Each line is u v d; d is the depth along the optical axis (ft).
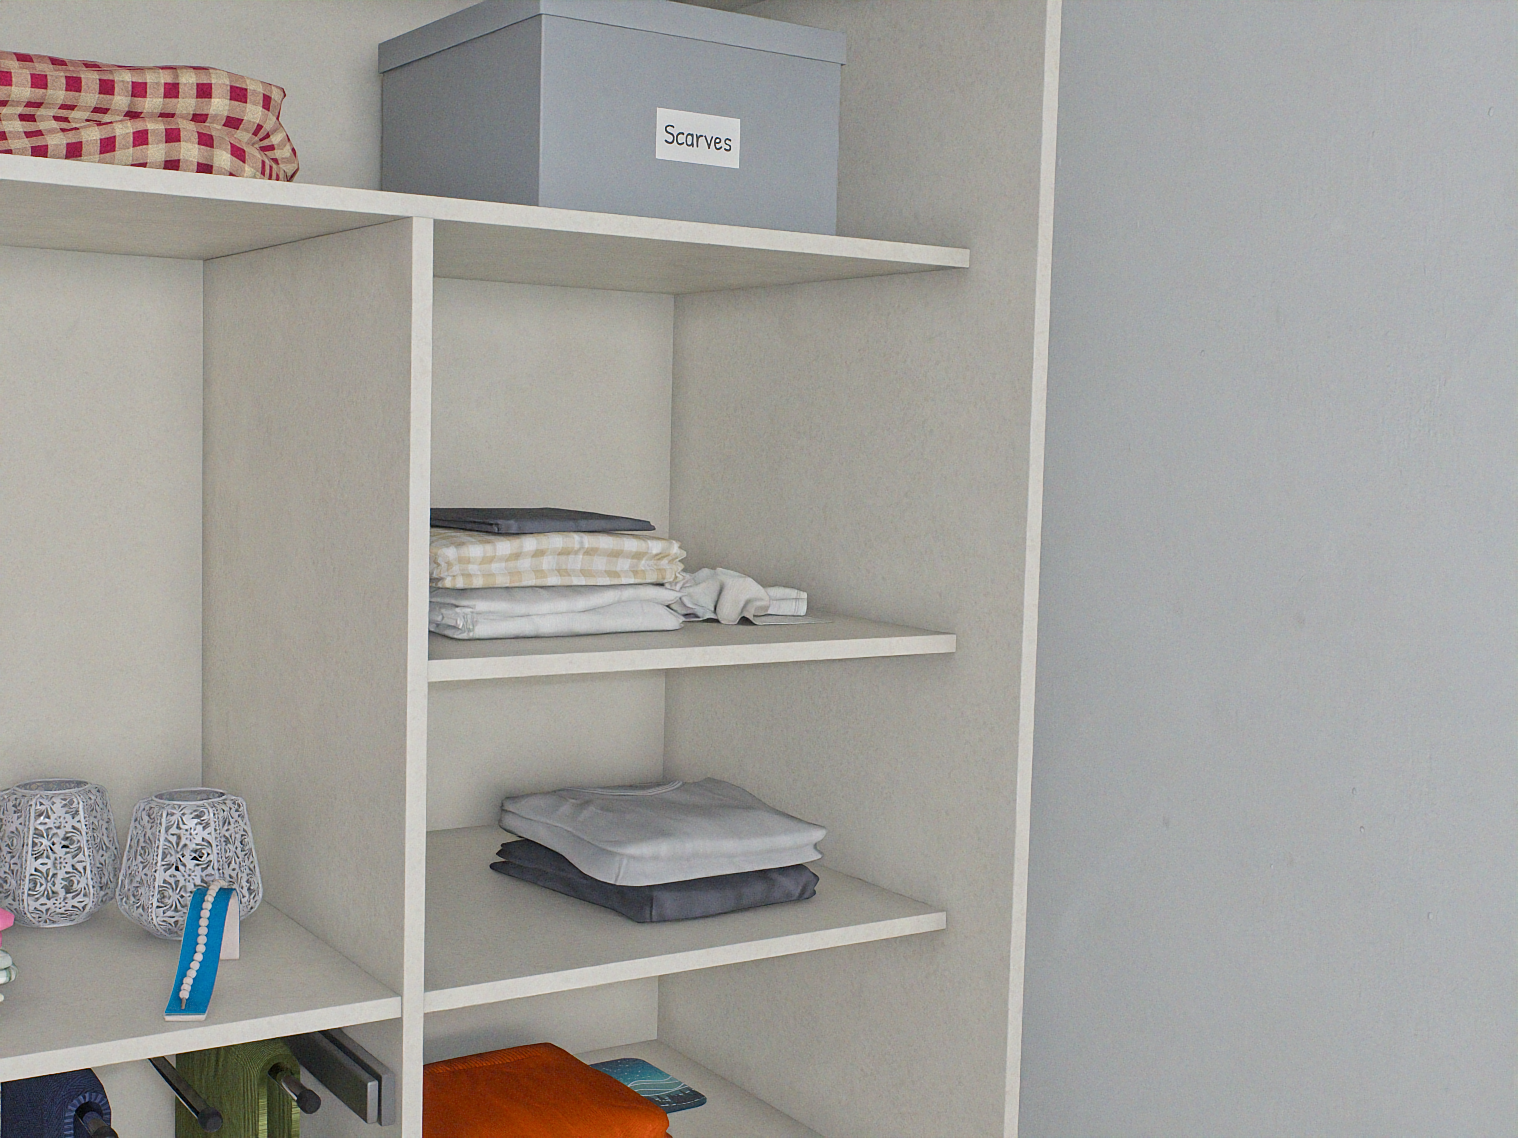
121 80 4.744
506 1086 6.086
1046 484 6.791
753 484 6.962
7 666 6.135
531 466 7.138
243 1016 4.793
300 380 5.573
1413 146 5.426
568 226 5.087
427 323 4.868
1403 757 5.500
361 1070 5.086
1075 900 6.707
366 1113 5.003
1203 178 6.116
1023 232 5.658
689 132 5.480
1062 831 6.758
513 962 5.337
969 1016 5.954
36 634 6.178
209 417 6.354
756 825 6.049
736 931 5.731
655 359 7.402
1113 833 6.535
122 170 4.423
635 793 6.413
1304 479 5.789
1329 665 5.723
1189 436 6.193
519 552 5.464
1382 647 5.555
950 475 5.978
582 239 5.308
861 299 6.364
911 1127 6.224
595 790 6.408
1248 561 5.988
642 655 5.328
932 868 6.099
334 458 5.344
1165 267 6.269
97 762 6.322
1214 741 6.127
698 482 7.296
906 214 6.143
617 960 5.385
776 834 6.011
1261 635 5.949
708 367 7.215
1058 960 6.790
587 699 7.356
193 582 6.453
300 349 5.567
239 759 6.152
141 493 6.330
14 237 5.718
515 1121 5.798
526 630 5.504
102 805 5.661
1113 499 6.501
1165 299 6.272
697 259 5.841
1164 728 6.317
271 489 5.820
